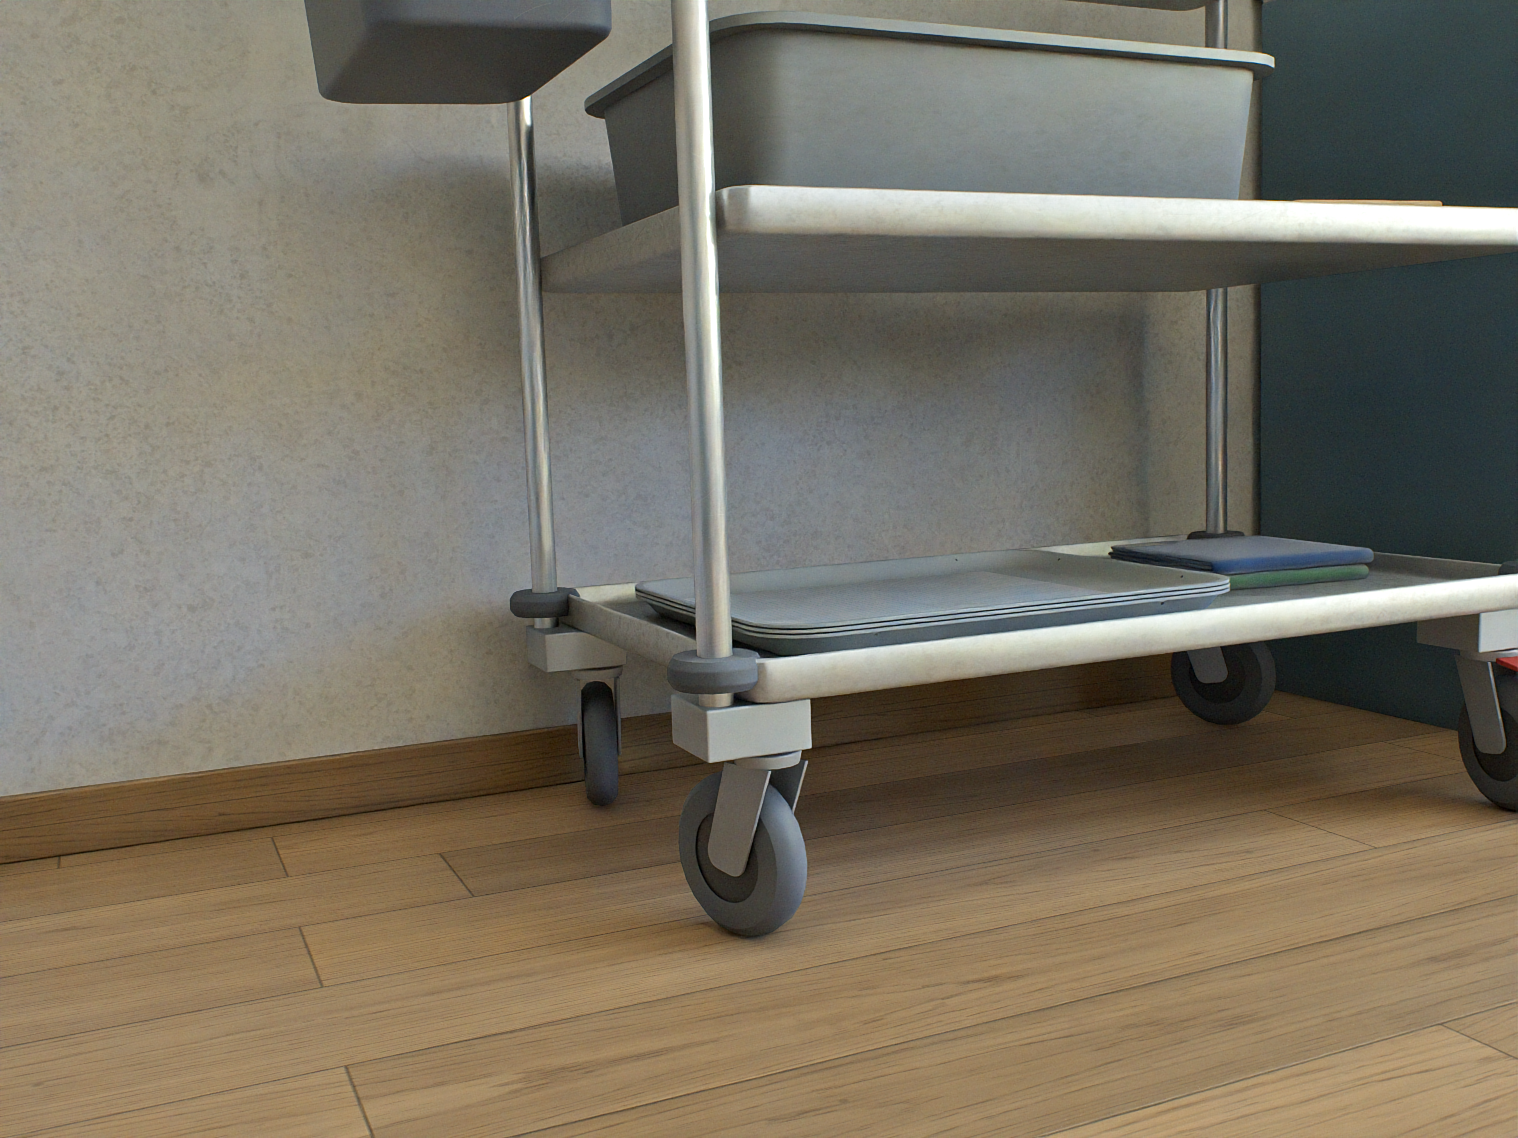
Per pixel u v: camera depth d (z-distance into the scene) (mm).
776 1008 957
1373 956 1009
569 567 1540
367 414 1441
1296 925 1071
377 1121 823
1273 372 1856
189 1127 824
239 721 1417
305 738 1444
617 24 1510
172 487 1373
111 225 1333
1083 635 1108
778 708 1018
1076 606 1192
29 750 1343
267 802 1422
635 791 1509
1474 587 1277
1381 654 1732
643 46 1524
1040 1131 786
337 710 1454
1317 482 1803
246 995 1010
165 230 1352
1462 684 1364
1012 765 1560
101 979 1048
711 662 987
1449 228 1227
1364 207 1186
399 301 1444
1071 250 1163
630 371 1549
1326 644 1810
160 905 1205
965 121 1122
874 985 989
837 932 1090
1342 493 1767
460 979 1025
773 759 1032
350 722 1460
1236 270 1426
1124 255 1223
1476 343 1580
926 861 1249
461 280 1467
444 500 1480
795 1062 878
